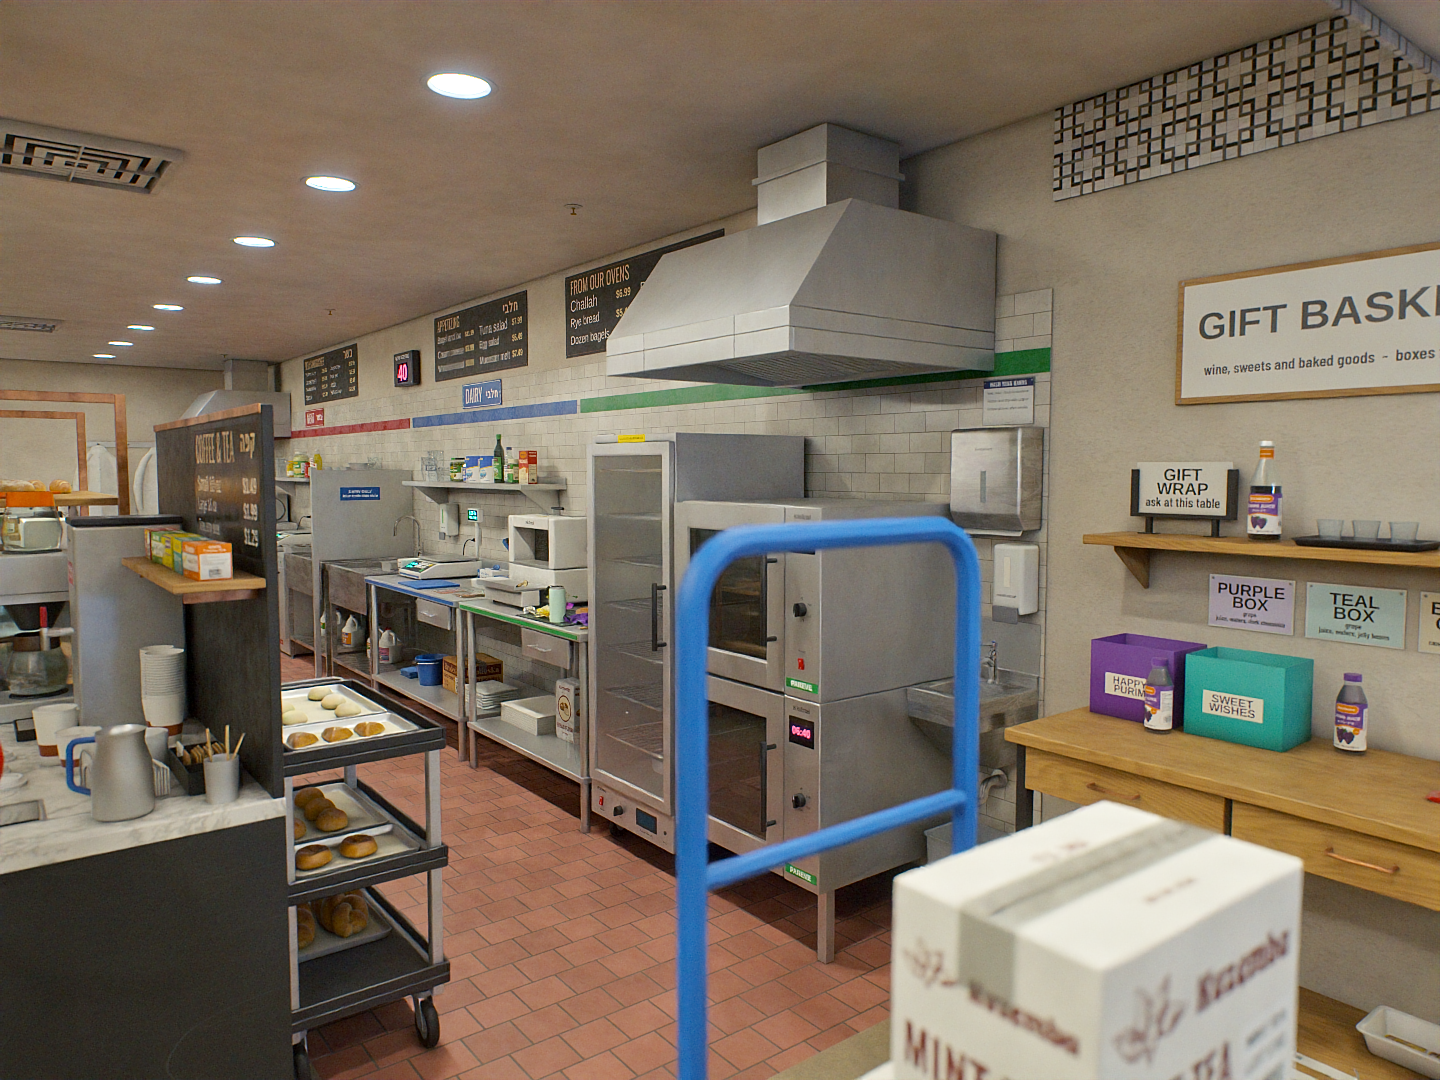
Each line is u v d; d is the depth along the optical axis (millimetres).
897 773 3333
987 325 3349
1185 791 2322
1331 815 2058
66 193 4129
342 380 9057
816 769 3114
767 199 3524
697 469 3775
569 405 5726
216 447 2424
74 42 2664
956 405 3519
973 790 1083
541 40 2652
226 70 2852
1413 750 2455
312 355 9792
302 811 3033
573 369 5677
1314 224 2583
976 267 3297
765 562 3188
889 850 3329
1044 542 3257
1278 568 2689
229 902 2073
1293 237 2625
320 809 2951
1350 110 2496
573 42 2664
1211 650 2735
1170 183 2881
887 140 3461
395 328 7938
